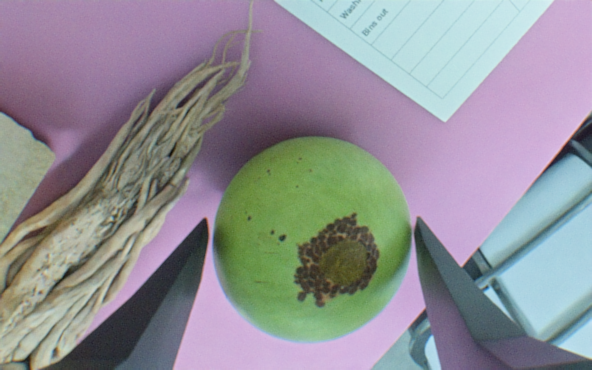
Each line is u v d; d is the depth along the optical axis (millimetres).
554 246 1089
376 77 205
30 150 149
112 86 161
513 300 1035
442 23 204
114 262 165
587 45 251
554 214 1153
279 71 185
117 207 157
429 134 231
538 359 102
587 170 1203
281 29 178
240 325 237
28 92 150
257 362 255
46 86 152
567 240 1085
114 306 200
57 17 145
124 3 152
